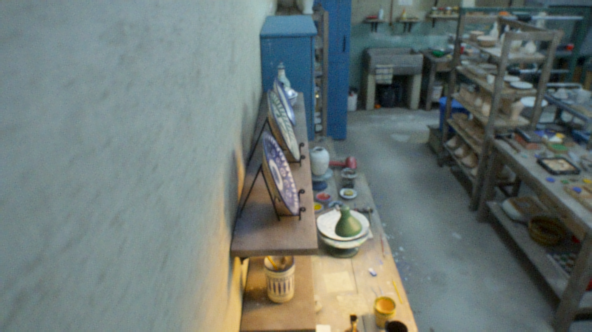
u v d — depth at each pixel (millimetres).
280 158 1060
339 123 5031
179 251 520
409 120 5735
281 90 1557
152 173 428
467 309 2629
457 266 3003
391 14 5975
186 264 551
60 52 259
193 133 607
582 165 2679
